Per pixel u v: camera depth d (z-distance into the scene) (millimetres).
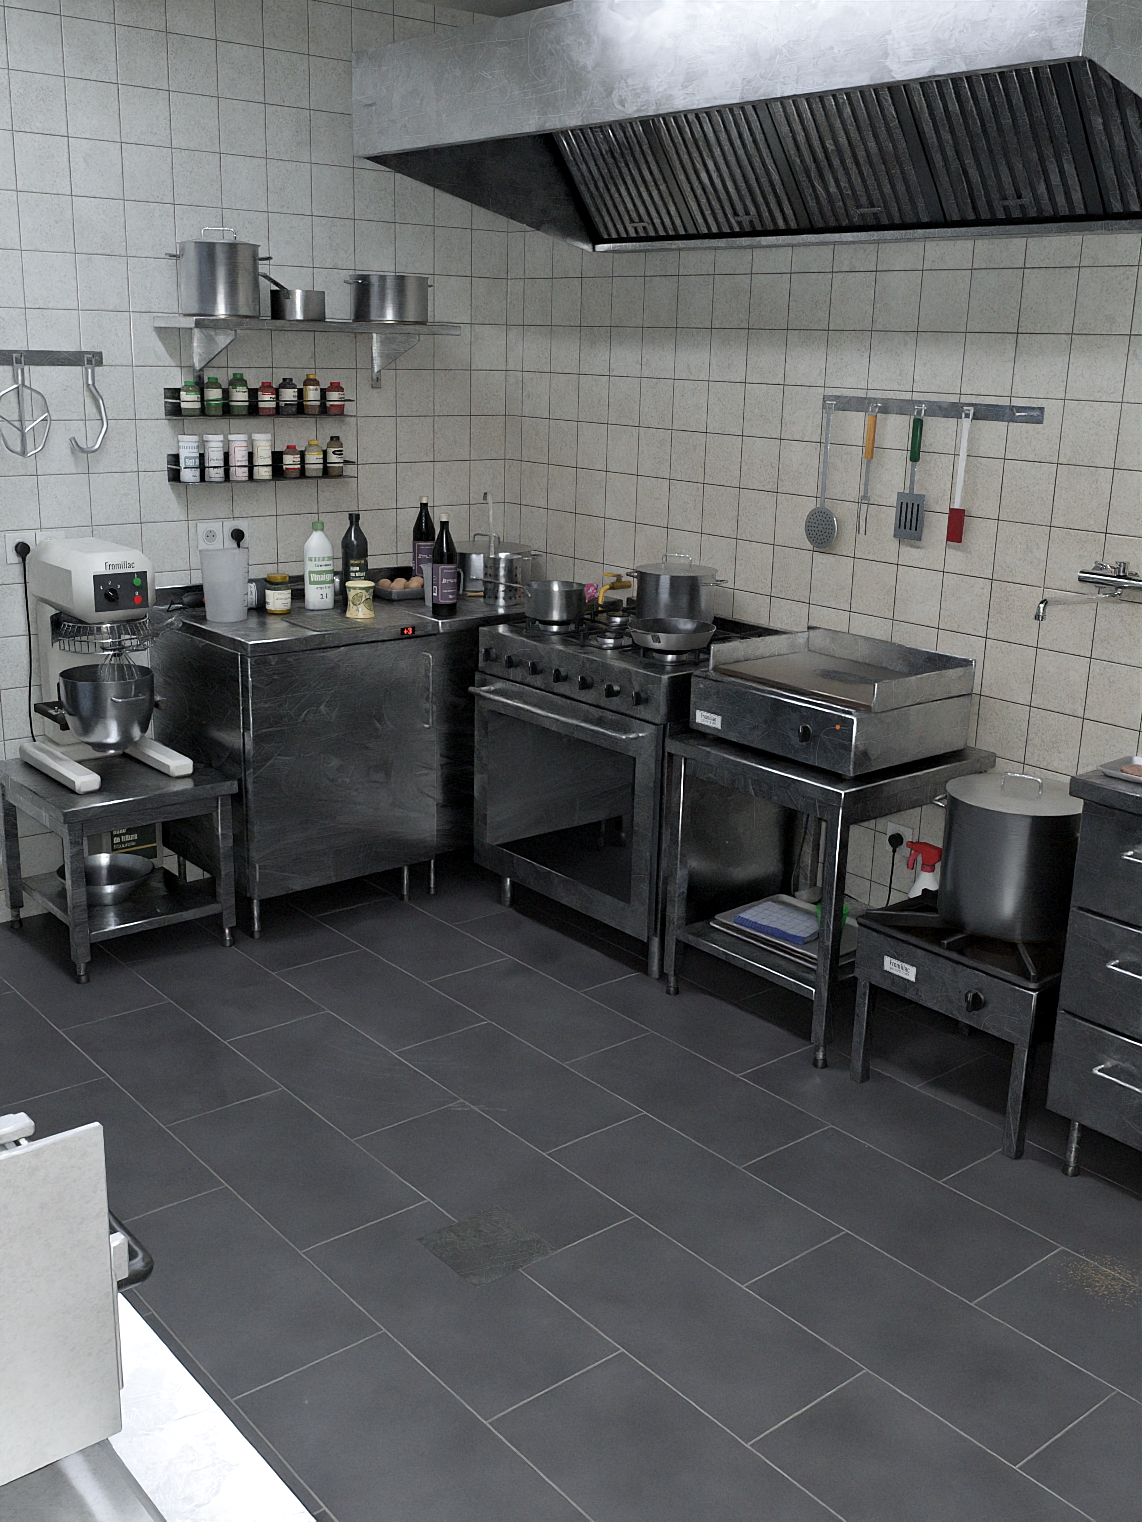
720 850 4166
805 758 3604
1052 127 3247
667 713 3910
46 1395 940
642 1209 3061
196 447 4423
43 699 4295
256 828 4189
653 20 3100
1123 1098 3032
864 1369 2600
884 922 3508
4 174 3982
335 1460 2356
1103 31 2421
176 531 4520
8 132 3965
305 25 4422
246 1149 3246
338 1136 3308
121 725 4094
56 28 3983
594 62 3252
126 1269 985
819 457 4166
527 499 5194
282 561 4773
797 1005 4031
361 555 4559
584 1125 3383
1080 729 3668
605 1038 3809
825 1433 2444
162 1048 3692
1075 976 3075
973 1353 2649
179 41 4198
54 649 4208
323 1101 3458
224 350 4488
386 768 4428
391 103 3844
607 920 4175
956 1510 2289
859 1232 3002
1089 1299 2809
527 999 4022
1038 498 3658
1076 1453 2414
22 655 4305
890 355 3929
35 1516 961
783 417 4244
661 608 4294
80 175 4108
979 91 3295
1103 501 3527
